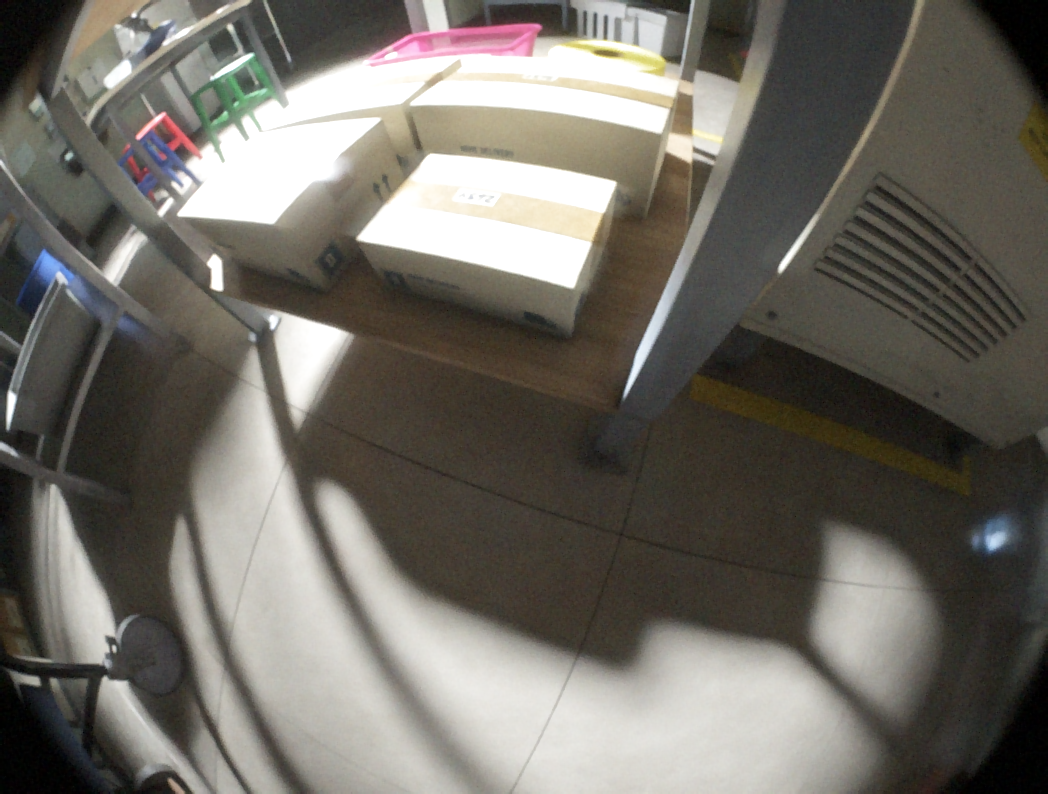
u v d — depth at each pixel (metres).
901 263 0.234
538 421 0.579
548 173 0.368
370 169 0.412
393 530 0.524
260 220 0.317
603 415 0.575
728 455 0.532
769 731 0.326
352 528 0.527
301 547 0.516
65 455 0.348
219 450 0.595
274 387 0.641
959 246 0.162
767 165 0.092
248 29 0.657
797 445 0.524
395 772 0.348
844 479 0.488
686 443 0.546
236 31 1.373
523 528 0.516
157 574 0.482
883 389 0.542
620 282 0.410
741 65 1.275
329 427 0.599
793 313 0.391
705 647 0.417
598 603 0.465
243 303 0.608
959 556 0.353
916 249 0.207
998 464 0.396
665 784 0.314
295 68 1.891
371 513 0.536
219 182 0.392
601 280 0.413
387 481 0.556
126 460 0.600
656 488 0.523
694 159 0.838
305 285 0.446
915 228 0.191
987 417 0.281
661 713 0.379
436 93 0.398
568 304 0.325
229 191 0.368
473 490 0.543
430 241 0.337
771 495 0.498
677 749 0.345
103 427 0.652
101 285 0.402
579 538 0.504
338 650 0.445
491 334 0.393
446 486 0.548
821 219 0.259
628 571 0.478
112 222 1.424
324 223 0.382
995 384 0.228
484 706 0.407
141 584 0.466
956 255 0.172
